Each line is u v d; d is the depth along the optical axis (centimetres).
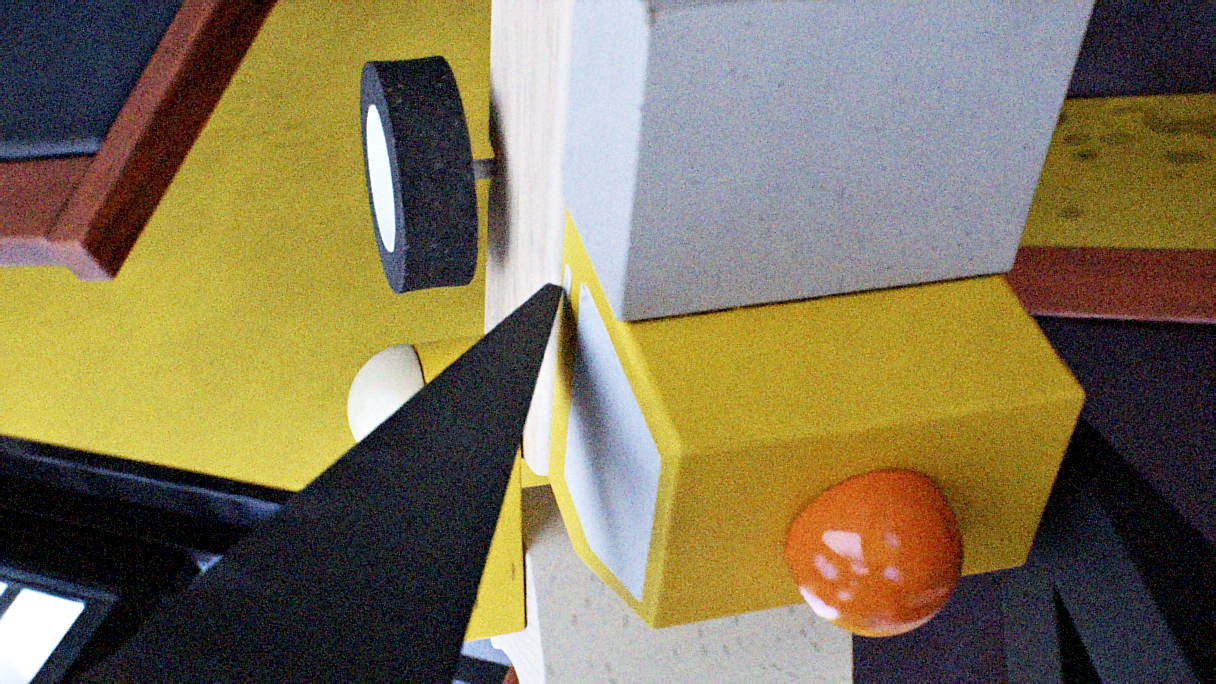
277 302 141.3
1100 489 13.9
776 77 11.8
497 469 12.1
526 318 14.0
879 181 12.7
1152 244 107.7
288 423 130.0
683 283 12.9
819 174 12.5
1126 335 82.6
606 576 14.6
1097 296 85.5
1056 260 88.0
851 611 12.6
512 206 15.8
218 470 129.5
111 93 94.2
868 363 12.9
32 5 107.0
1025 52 12.3
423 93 15.5
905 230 13.1
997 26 12.0
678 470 12.1
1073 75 89.4
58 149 94.8
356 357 132.1
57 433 141.0
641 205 12.2
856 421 12.4
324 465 125.0
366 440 12.0
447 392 12.8
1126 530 13.4
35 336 152.2
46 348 150.2
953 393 12.7
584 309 14.0
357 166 150.4
